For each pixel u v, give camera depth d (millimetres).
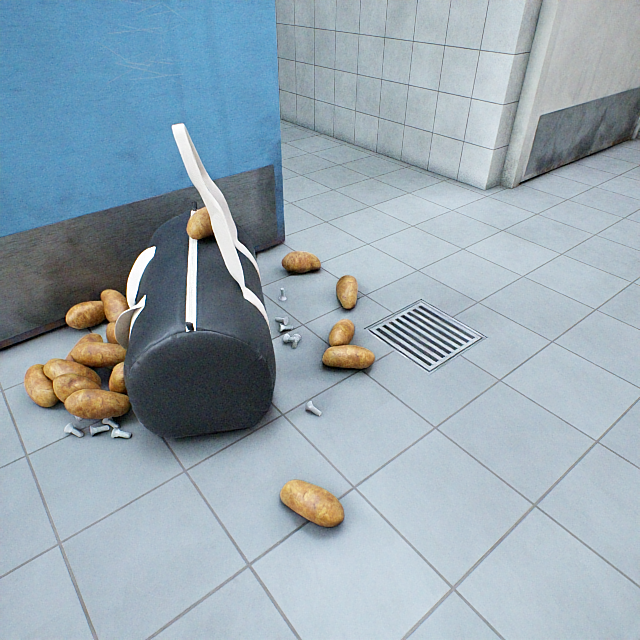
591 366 1008
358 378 979
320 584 653
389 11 1830
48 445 843
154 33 953
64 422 885
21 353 1043
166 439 853
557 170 1971
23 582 656
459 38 1650
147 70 976
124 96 970
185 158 766
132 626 612
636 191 1788
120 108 975
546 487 775
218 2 1006
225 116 1133
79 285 1087
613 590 647
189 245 922
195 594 643
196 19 993
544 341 1075
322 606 631
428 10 1702
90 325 1098
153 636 603
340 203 1699
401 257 1385
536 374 989
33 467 806
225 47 1059
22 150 897
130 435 855
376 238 1481
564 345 1064
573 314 1158
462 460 817
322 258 1380
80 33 873
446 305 1189
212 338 724
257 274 1008
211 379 759
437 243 1454
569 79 1710
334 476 792
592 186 1829
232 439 853
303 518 731
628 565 674
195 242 932
